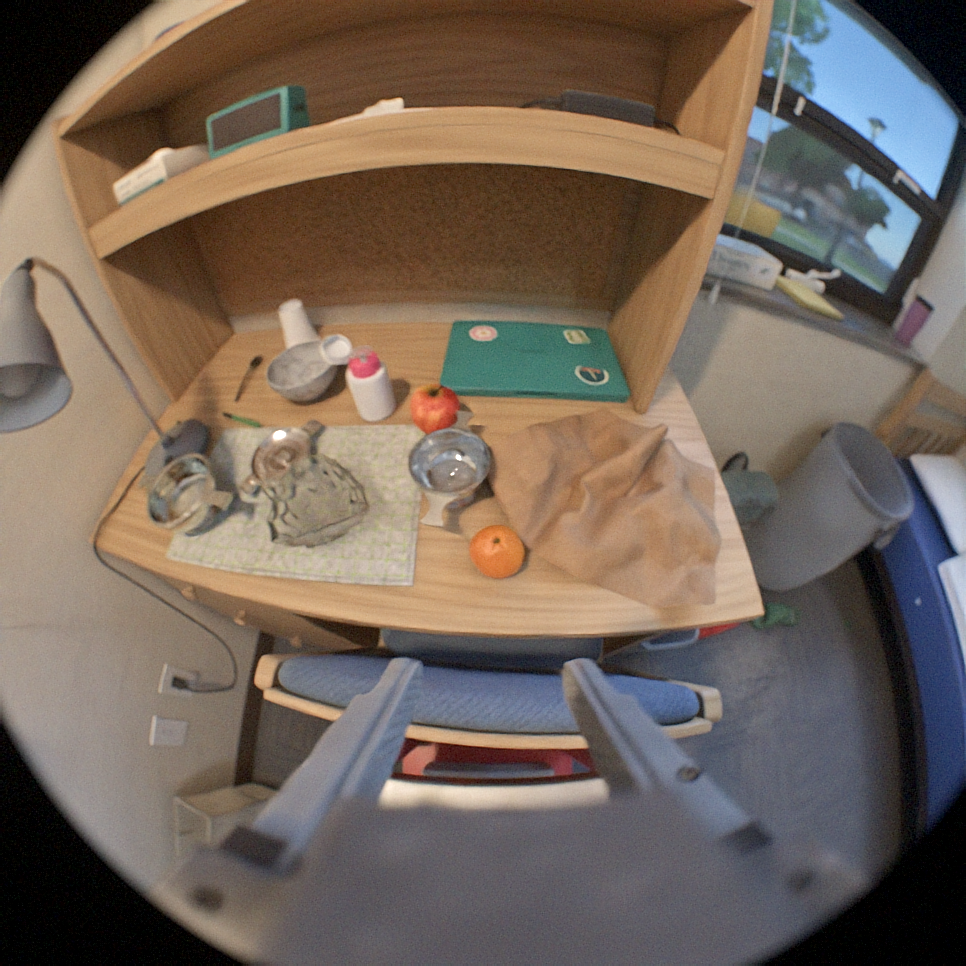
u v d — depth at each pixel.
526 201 0.496
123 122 0.183
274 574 0.345
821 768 0.592
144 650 0.409
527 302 0.658
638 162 0.266
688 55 0.228
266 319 0.682
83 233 0.221
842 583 1.055
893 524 0.622
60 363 0.144
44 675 0.157
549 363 0.587
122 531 0.347
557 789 0.250
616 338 0.643
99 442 0.361
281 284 0.600
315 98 0.332
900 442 0.919
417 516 0.408
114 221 0.236
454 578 0.366
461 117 0.240
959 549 0.499
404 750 0.504
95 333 0.252
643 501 0.383
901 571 0.657
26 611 0.162
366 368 0.439
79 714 0.196
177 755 0.389
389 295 0.646
